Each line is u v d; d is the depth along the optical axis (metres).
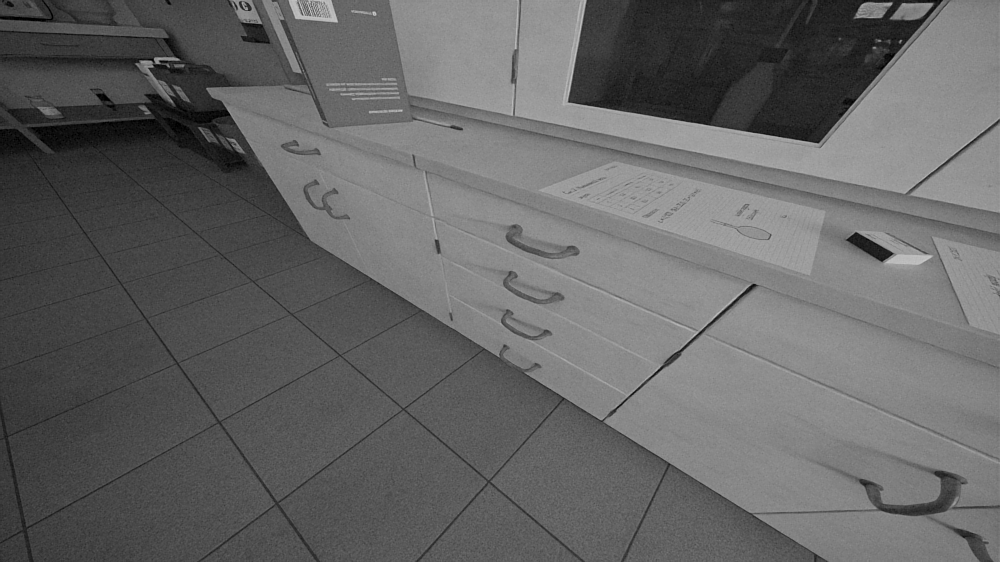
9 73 2.176
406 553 0.597
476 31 0.540
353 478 0.691
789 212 0.393
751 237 0.331
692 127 0.445
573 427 0.815
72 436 0.724
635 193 0.413
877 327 0.280
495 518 0.649
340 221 0.945
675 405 0.539
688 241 0.319
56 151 2.147
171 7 1.933
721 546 0.635
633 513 0.671
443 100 0.682
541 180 0.432
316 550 0.593
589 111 0.515
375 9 0.514
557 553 0.611
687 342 0.429
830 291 0.271
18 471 0.663
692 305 0.383
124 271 1.196
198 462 0.698
